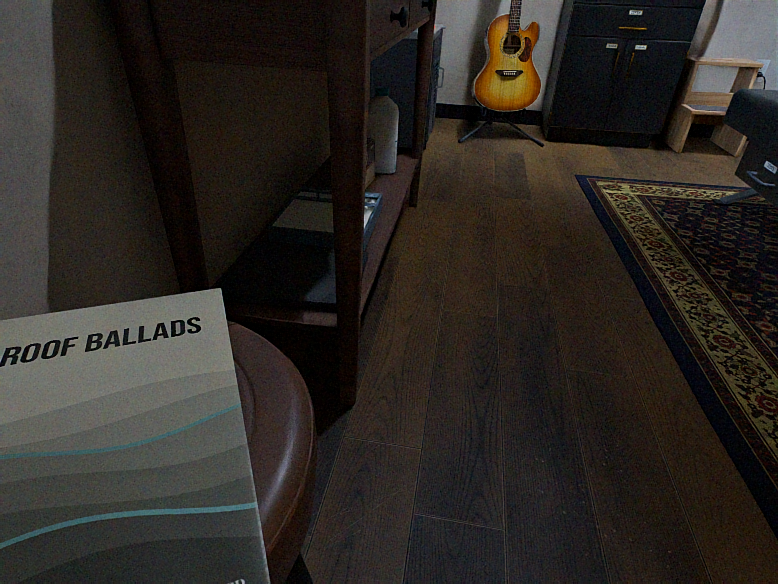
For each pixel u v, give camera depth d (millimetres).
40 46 672
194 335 428
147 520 287
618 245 1808
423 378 1174
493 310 1428
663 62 2648
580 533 862
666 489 946
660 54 2632
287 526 308
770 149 1782
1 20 615
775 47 2872
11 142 646
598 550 838
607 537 858
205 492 303
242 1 711
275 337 1282
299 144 1734
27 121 665
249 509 294
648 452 1018
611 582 795
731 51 2914
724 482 965
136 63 767
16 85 644
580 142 2973
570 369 1224
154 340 420
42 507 291
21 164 664
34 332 423
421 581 783
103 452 324
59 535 278
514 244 1792
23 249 683
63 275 757
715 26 2864
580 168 2557
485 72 2783
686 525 885
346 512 876
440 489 922
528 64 2765
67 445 328
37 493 299
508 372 1205
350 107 748
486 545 836
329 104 751
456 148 2772
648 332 1369
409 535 845
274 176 1541
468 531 856
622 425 1076
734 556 842
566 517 886
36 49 667
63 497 297
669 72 2667
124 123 848
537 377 1194
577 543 847
